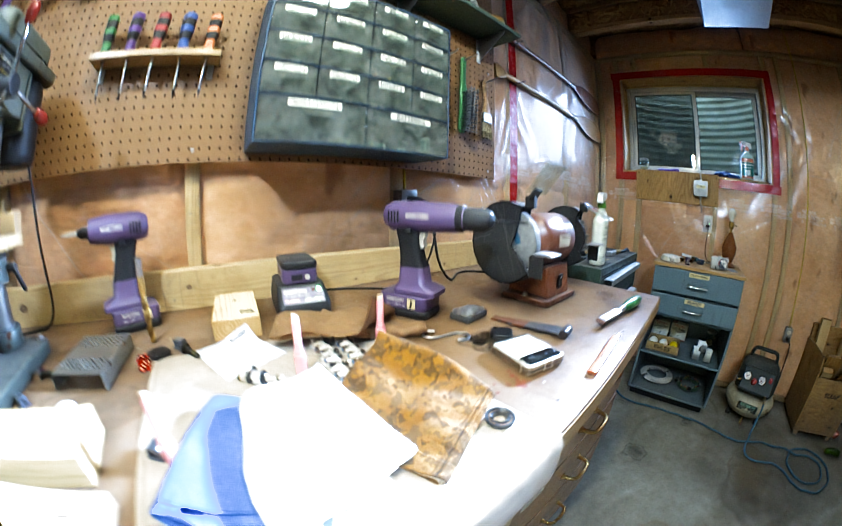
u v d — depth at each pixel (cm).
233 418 24.2
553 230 65.9
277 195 71.2
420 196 100.9
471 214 53.2
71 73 24.4
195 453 17.3
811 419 53.3
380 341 38.9
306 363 36.7
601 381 35.4
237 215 65.0
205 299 56.6
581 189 186.3
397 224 59.4
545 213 71.0
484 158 112.1
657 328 167.2
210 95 51.1
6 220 11.4
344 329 45.1
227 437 21.5
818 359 61.2
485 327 56.0
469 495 19.5
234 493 15.6
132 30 29.6
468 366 41.8
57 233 32.6
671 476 83.3
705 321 119.2
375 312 46.2
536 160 144.6
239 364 36.5
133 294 38.9
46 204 29.3
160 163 46.8
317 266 74.7
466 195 114.0
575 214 79.2
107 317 39.9
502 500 19.6
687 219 160.5
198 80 48.1
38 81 14.6
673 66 144.8
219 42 48.6
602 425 55.4
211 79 50.2
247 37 52.7
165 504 11.1
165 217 52.9
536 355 41.0
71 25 18.9
